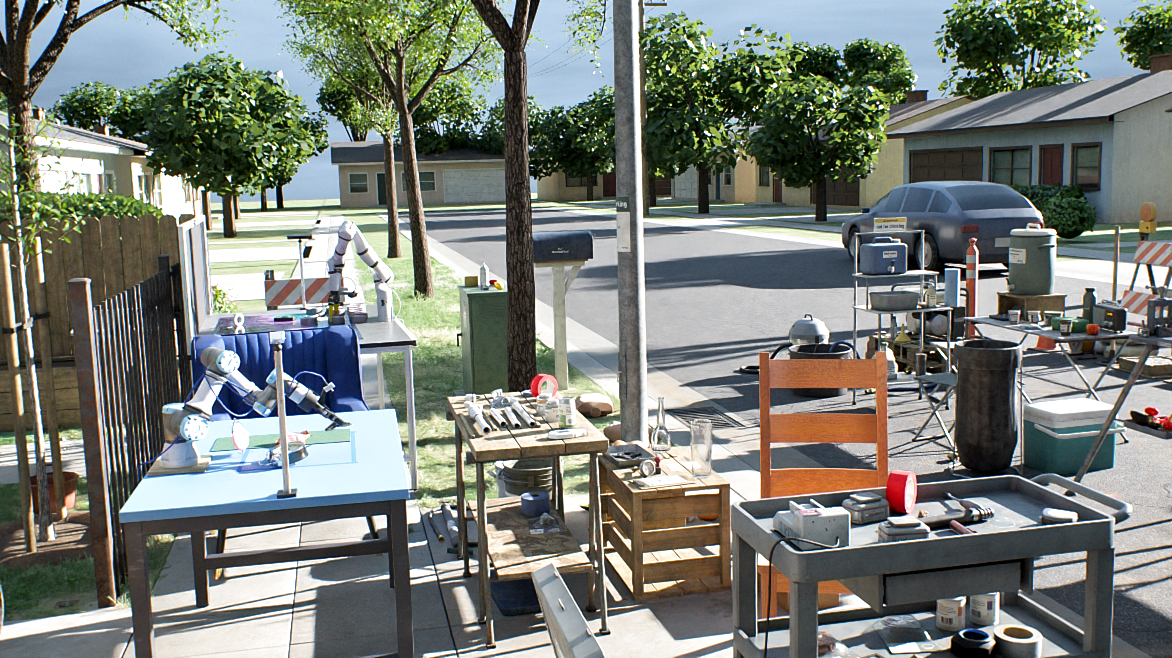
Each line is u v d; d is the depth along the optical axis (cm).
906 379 796.2
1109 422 563.8
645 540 453.3
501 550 435.6
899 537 271.6
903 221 808.2
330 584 479.1
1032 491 309.7
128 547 332.8
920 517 294.5
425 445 709.3
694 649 404.0
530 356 751.4
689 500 455.4
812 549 272.8
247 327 680.4
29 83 1115.6
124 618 447.7
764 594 360.9
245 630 432.3
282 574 492.9
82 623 443.7
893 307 775.6
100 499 454.3
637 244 645.6
